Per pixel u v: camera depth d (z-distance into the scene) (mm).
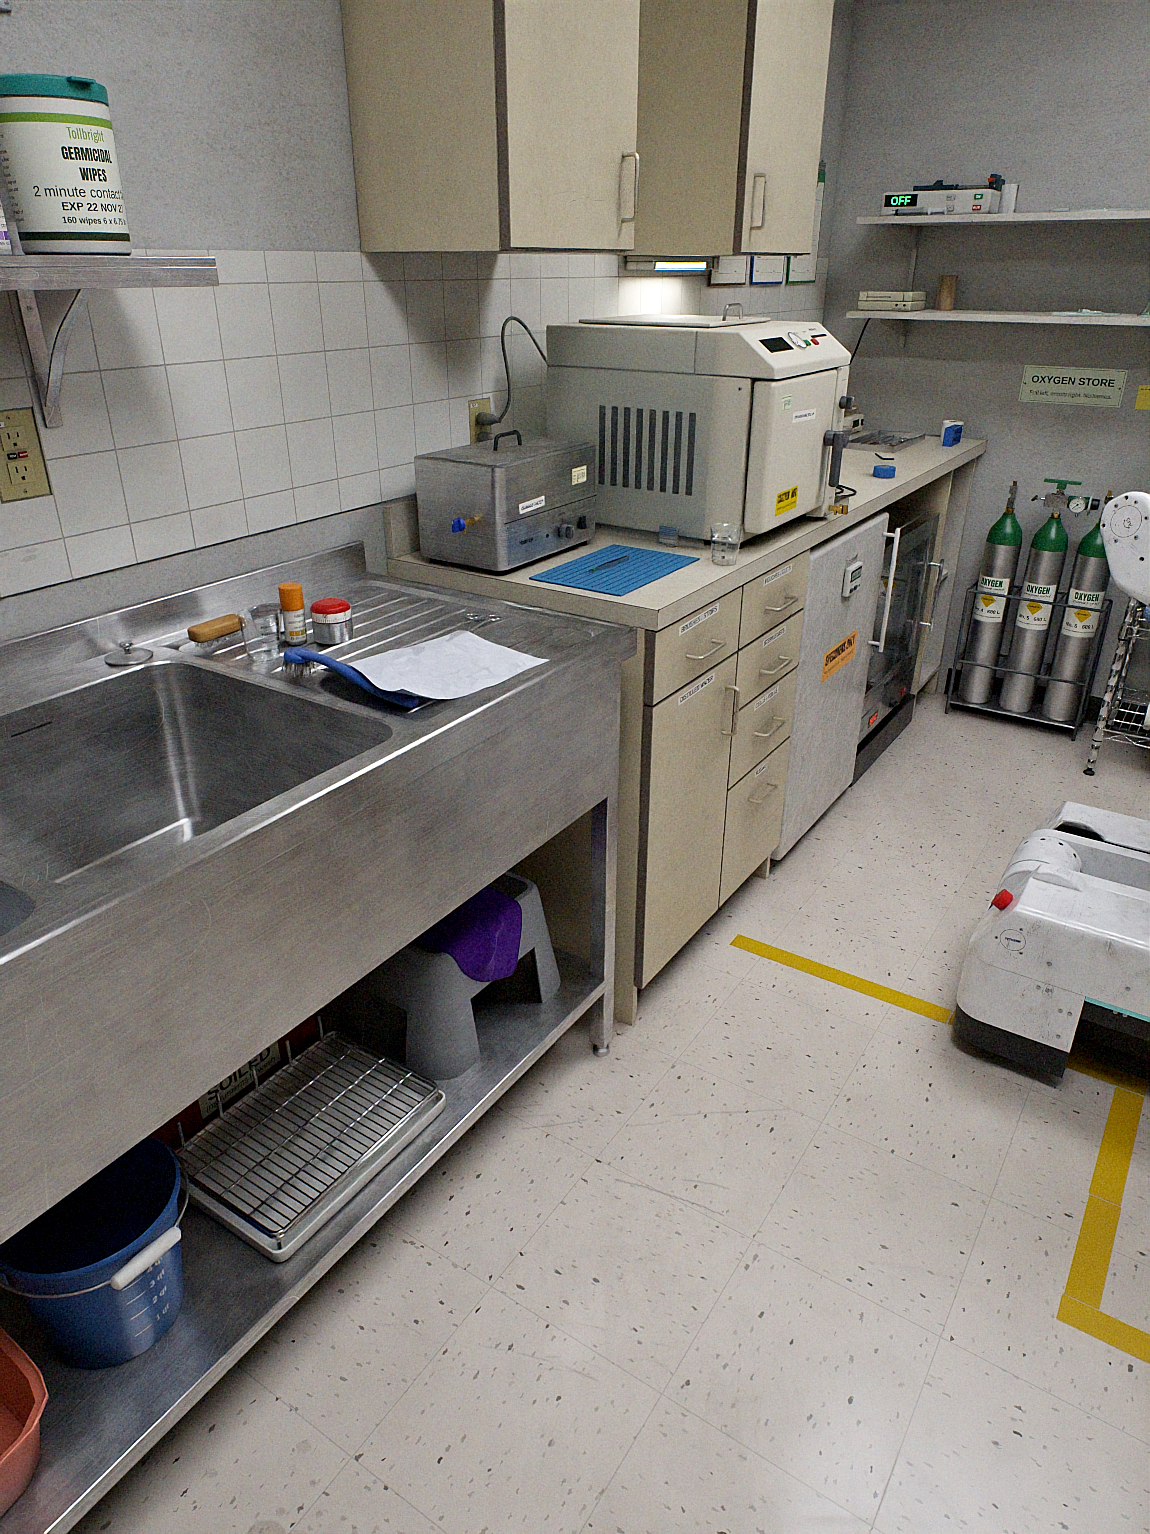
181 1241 1428
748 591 2021
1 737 1348
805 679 2446
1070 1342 1506
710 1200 1733
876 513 2665
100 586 1523
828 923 2462
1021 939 1870
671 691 1841
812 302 3408
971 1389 1443
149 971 1007
